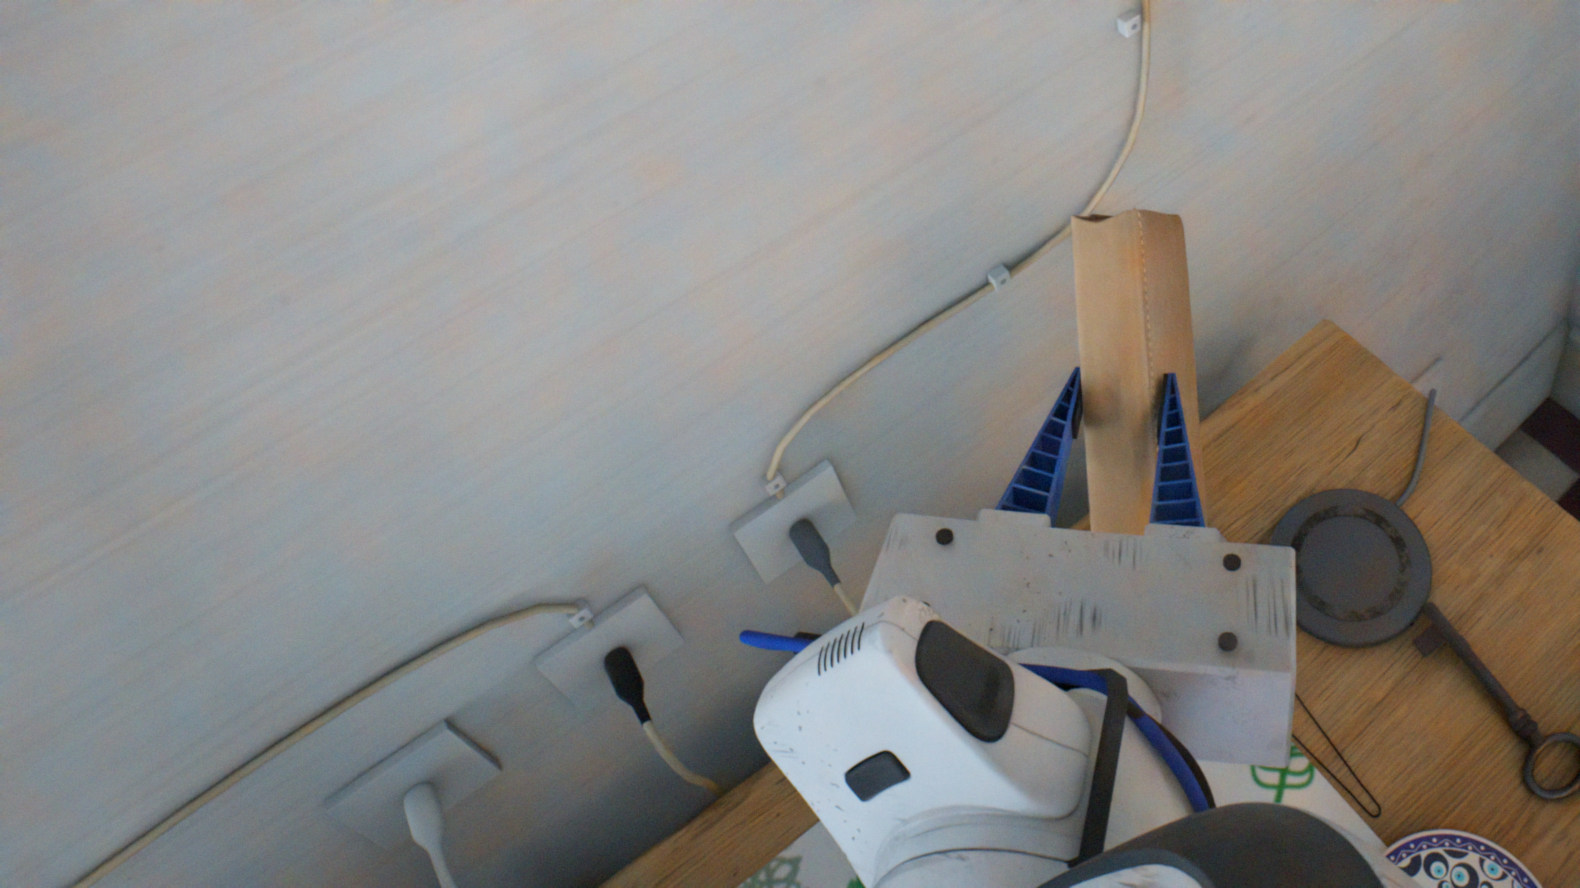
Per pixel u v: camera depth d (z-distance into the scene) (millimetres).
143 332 359
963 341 647
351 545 448
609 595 558
